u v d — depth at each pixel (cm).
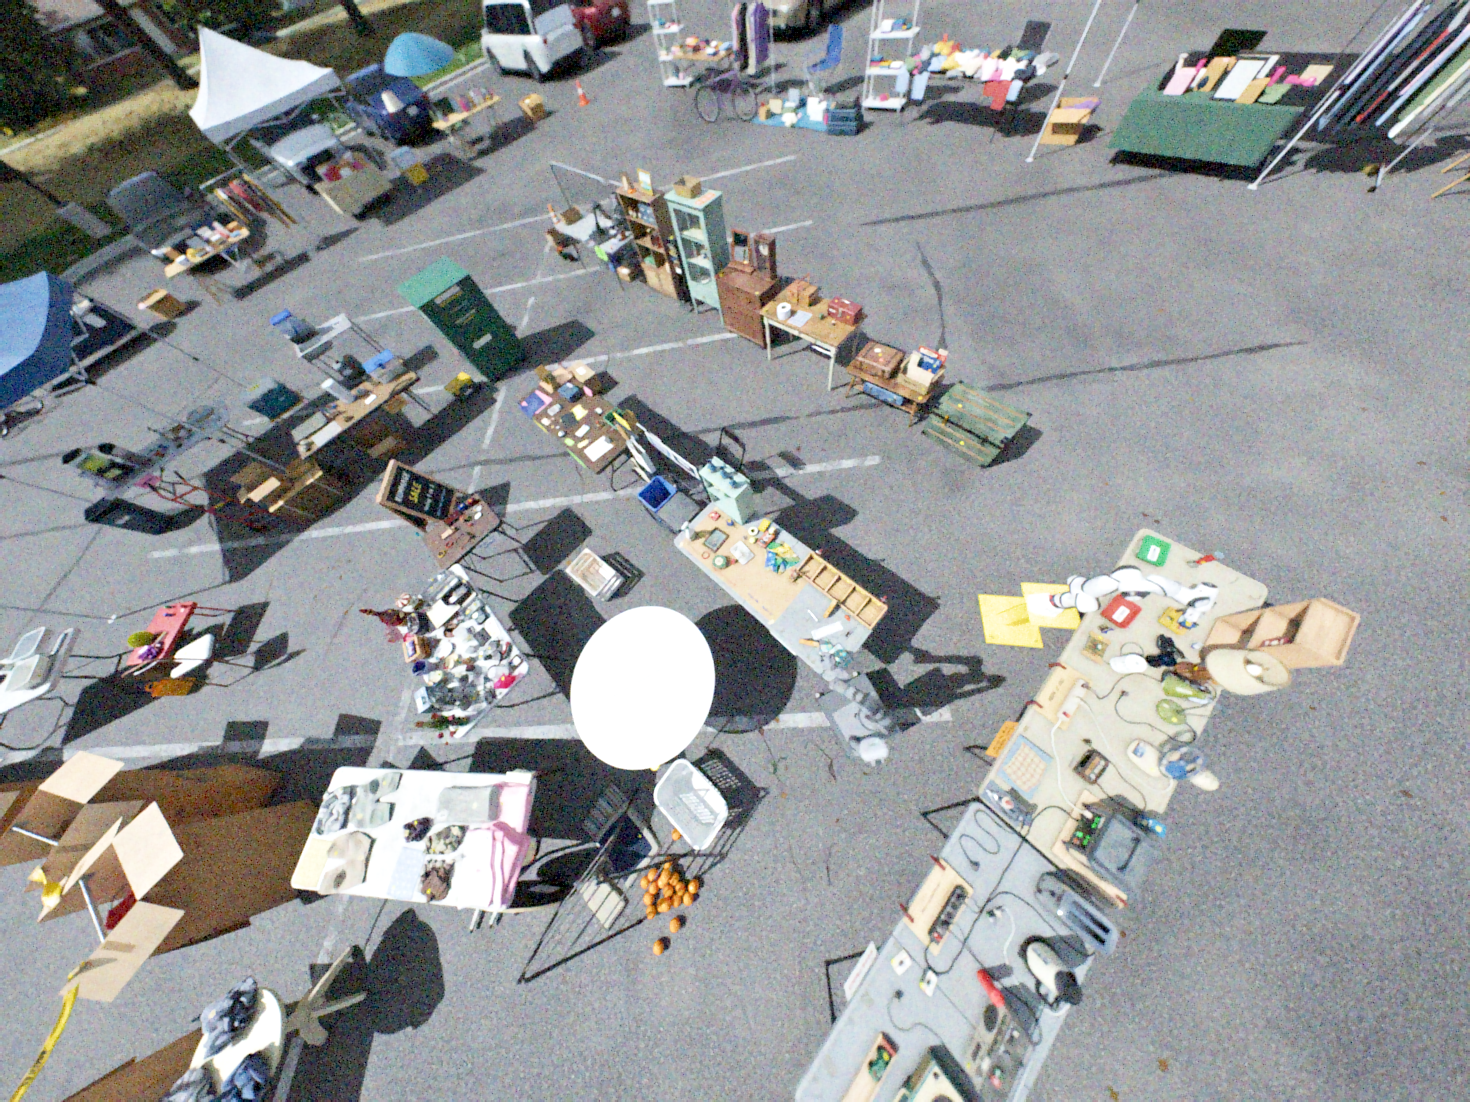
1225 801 257.3
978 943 197.6
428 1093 258.9
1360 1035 208.3
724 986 258.0
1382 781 249.3
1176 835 254.0
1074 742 227.3
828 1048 190.2
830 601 288.6
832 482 418.5
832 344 410.7
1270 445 357.3
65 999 221.3
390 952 297.2
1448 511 310.1
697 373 532.8
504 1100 251.5
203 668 448.9
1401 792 245.6
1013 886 204.7
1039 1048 179.4
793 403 478.7
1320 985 217.8
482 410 576.0
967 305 504.0
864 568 369.9
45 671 386.7
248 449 633.2
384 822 270.0
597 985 268.8
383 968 293.5
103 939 230.9
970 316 494.3
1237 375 394.6
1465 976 211.1
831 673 266.3
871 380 416.2
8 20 2458.4
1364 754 256.2
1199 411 384.0
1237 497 341.8
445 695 281.5
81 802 271.3
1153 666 236.0
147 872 243.1
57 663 392.5
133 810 284.2
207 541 548.0
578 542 439.5
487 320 545.7
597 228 587.0
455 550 371.1
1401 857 233.7
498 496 492.3
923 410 440.9
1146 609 251.6
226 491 592.6
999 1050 169.4
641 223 569.0
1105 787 216.1
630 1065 249.0
